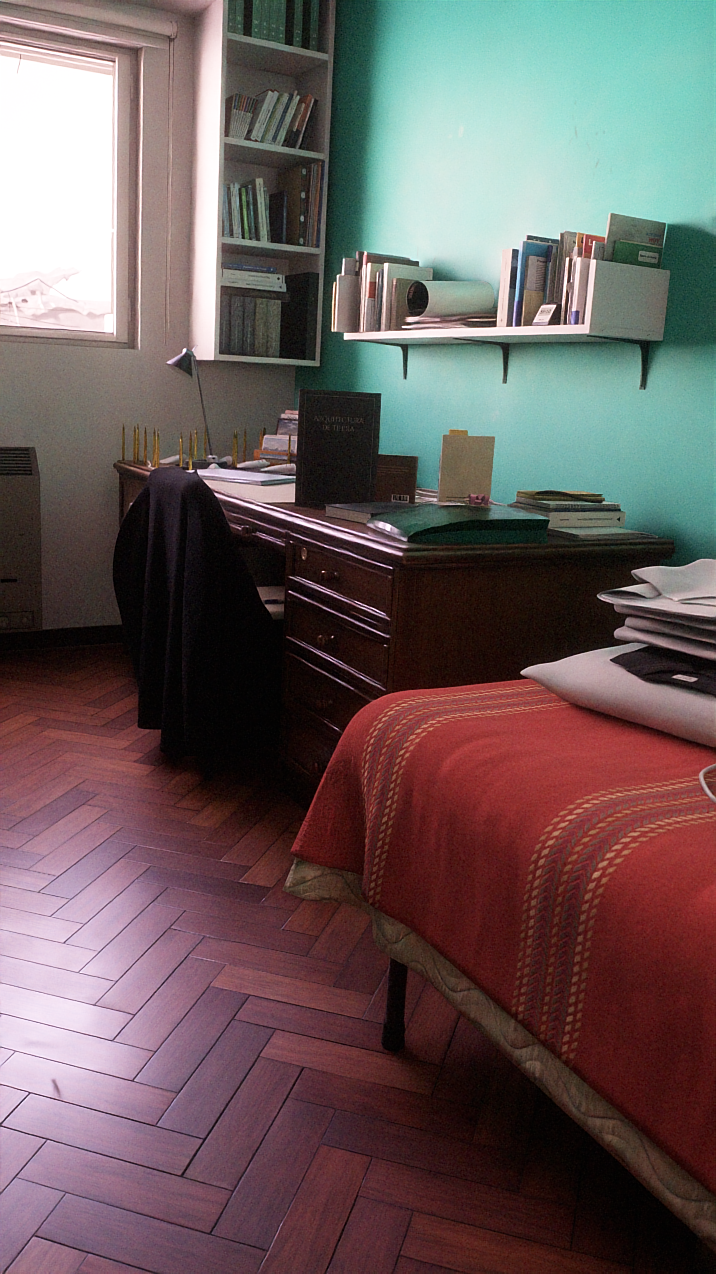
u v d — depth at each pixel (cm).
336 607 237.8
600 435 267.6
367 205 362.7
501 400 303.2
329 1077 160.6
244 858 233.3
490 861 138.2
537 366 287.8
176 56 371.3
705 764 147.2
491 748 149.6
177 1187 136.5
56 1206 132.3
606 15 254.8
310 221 381.2
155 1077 158.1
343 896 176.1
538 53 278.2
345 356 383.8
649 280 240.3
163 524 275.0
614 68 253.8
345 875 175.7
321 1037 170.4
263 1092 156.3
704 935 107.9
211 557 258.0
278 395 420.3
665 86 239.9
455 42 310.7
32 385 374.0
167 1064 161.4
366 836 165.5
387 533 226.0
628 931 115.9
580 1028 123.7
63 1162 139.7
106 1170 138.7
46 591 393.5
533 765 143.0
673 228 241.1
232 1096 155.0
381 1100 155.9
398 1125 150.7
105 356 384.0
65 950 191.7
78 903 209.2
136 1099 153.0
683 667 162.2
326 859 172.8
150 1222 130.4
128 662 386.9
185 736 266.9
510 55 288.5
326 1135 147.9
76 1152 141.6
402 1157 144.3
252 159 384.5
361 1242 129.3
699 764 147.1
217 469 342.4
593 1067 121.8
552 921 127.3
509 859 134.6
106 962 188.7
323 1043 168.9
